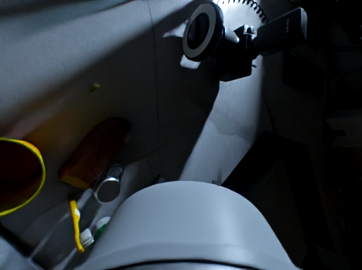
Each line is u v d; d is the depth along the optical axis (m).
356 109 1.018
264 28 0.410
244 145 0.623
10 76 0.271
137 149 0.394
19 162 0.277
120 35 0.366
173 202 0.065
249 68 0.466
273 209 0.910
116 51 0.362
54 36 0.302
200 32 0.393
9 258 0.264
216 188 0.079
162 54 0.425
